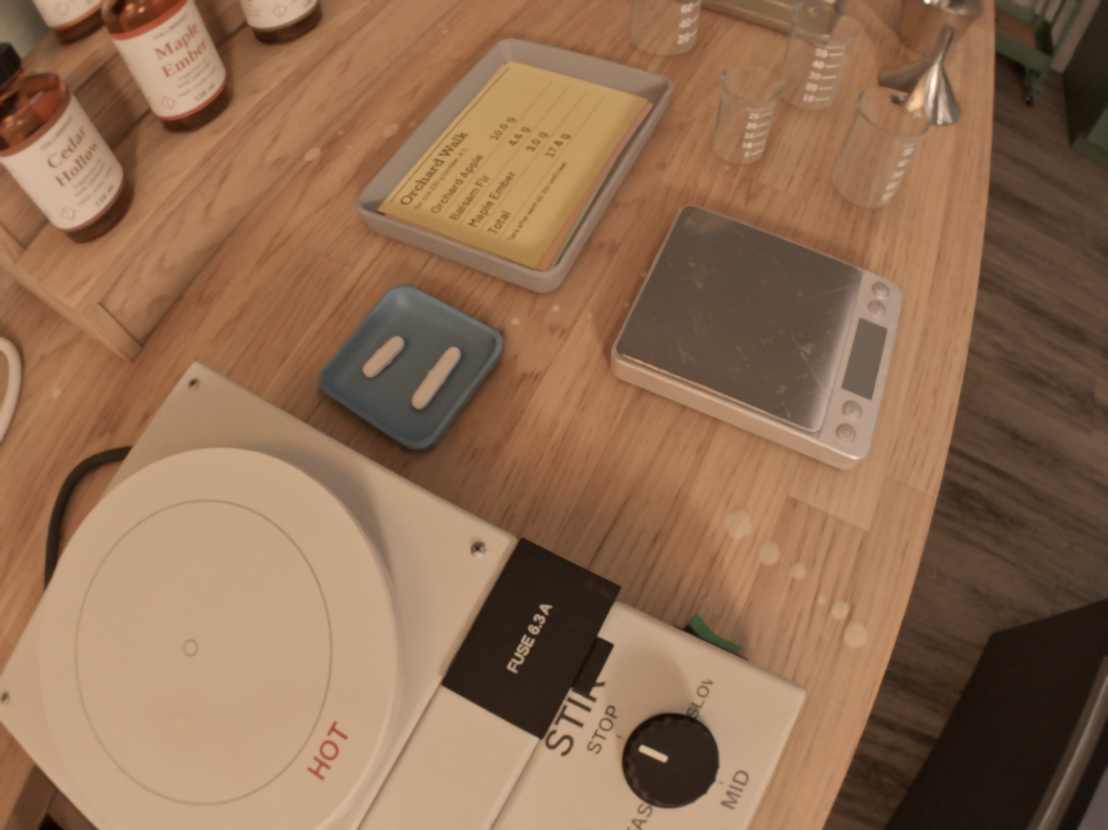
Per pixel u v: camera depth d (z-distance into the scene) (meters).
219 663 0.174
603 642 0.192
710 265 0.319
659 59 0.423
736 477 0.290
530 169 0.368
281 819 0.154
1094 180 1.572
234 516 0.195
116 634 0.178
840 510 0.281
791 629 0.259
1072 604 1.060
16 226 0.292
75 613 0.181
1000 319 1.358
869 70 0.419
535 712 0.183
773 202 0.361
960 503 1.174
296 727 0.166
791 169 0.372
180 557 0.189
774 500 0.285
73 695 0.168
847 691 0.246
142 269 0.315
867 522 0.277
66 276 0.287
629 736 0.198
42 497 0.297
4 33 0.357
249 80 0.346
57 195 0.261
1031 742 0.709
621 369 0.303
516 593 0.199
